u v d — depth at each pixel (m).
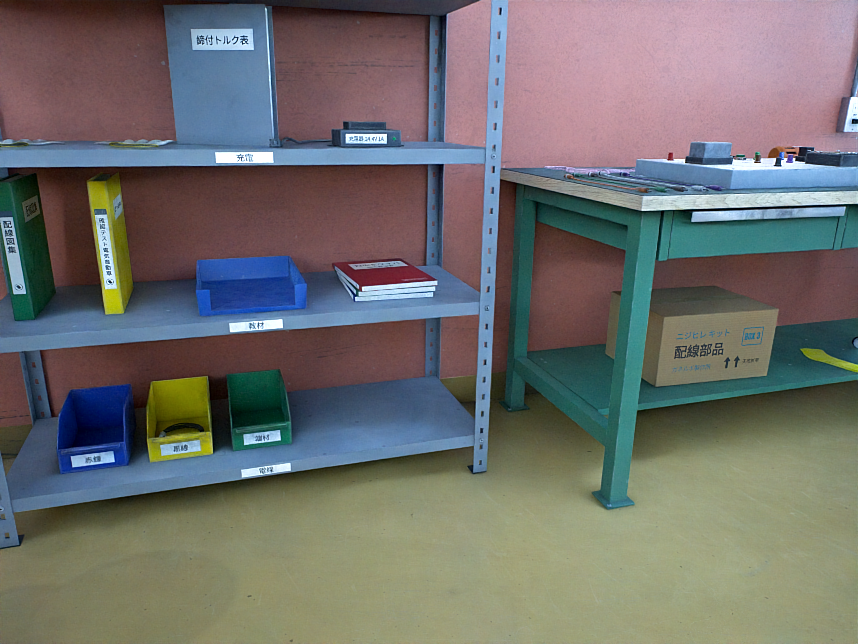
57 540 1.544
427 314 1.671
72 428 1.742
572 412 1.869
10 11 1.595
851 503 1.742
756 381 2.038
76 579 1.417
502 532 1.599
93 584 1.402
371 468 1.879
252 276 1.887
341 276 1.854
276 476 1.830
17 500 1.492
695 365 1.996
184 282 1.853
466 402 2.321
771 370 2.129
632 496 1.759
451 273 2.157
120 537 1.558
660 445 2.036
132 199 1.799
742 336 2.010
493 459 1.938
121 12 1.665
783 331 2.525
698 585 1.427
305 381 2.111
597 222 1.764
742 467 1.914
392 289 1.706
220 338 1.986
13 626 1.285
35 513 1.646
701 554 1.529
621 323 1.597
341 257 2.028
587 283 2.331
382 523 1.627
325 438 1.789
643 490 1.788
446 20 1.867
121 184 1.780
